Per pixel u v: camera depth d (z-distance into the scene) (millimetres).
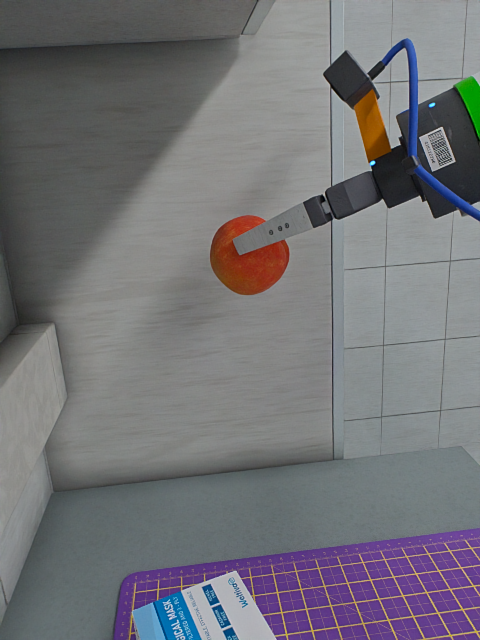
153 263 671
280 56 613
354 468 759
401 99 1400
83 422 728
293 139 643
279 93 625
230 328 709
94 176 631
